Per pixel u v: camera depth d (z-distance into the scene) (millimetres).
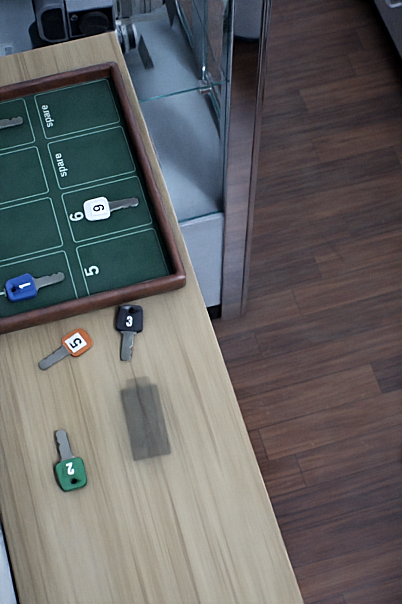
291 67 2472
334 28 2525
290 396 2098
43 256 973
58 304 935
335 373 2121
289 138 2380
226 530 864
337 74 2462
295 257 2241
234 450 895
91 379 924
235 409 911
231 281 2030
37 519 868
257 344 2150
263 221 2282
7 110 1048
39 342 940
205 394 918
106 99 1054
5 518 868
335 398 2096
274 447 2050
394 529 1977
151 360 932
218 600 838
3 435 901
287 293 2202
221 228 1857
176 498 876
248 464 889
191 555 854
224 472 886
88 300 937
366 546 1963
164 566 850
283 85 2448
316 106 2421
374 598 1920
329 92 2439
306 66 2473
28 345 939
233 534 862
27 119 1043
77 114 1046
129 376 925
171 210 1002
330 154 2361
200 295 961
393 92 2439
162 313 953
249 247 1934
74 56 1087
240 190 1755
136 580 845
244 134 1619
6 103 1052
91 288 958
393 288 2208
